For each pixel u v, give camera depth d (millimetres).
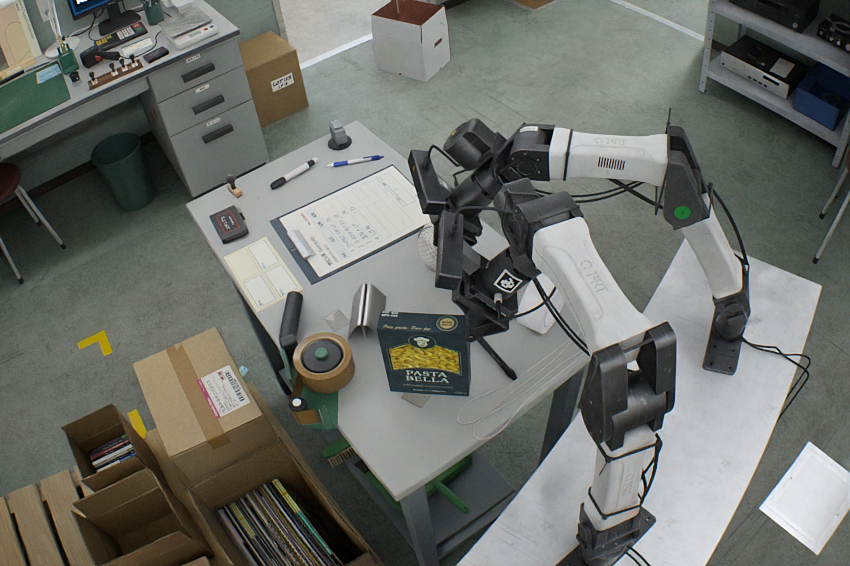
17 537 1422
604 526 642
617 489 616
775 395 868
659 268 2152
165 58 2428
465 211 1004
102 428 1604
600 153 879
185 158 2678
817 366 1617
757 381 904
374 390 1039
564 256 674
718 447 826
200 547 1339
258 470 1277
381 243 1325
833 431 1397
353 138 1643
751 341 977
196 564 1202
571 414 1237
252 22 3356
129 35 2624
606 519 637
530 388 989
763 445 798
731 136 2665
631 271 2170
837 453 1327
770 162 2472
